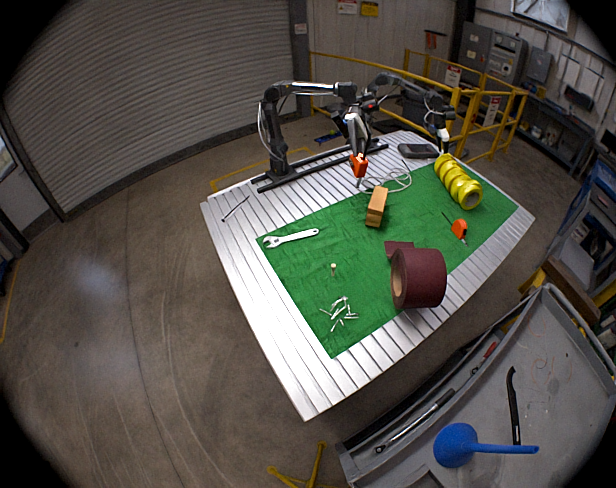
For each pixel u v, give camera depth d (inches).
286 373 23.67
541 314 22.51
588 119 83.77
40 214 78.10
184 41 72.48
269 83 109.48
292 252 33.93
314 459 36.84
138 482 27.86
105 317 56.27
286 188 43.15
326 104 140.21
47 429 27.66
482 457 13.78
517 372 18.72
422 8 110.22
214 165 104.24
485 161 104.19
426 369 47.89
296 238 35.10
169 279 65.54
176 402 43.44
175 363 49.70
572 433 11.48
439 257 24.11
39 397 33.56
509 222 36.58
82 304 58.45
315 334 26.44
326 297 29.40
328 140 113.66
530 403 16.03
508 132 135.56
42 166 62.94
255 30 84.89
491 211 38.38
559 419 13.46
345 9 95.60
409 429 25.51
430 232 35.48
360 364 24.04
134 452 33.08
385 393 45.40
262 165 101.16
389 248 33.73
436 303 24.08
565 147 99.04
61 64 43.47
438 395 28.71
